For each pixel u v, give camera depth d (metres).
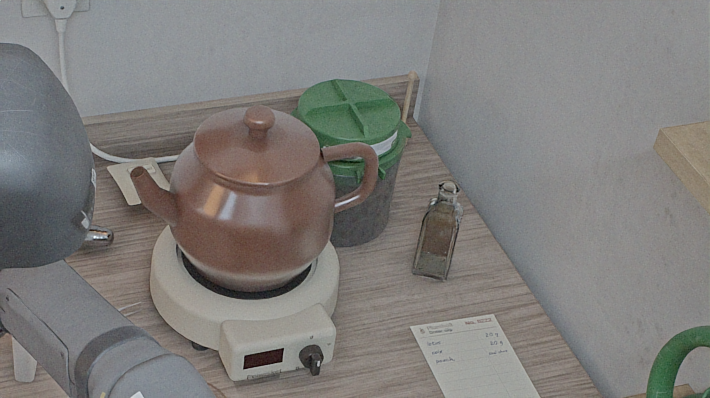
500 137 1.669
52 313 0.829
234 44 1.693
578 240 1.541
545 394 1.500
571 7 1.463
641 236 1.419
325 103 1.575
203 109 1.710
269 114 1.376
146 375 0.763
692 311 1.358
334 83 1.597
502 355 1.535
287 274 1.435
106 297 1.545
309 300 1.474
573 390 1.508
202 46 1.679
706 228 1.311
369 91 1.599
